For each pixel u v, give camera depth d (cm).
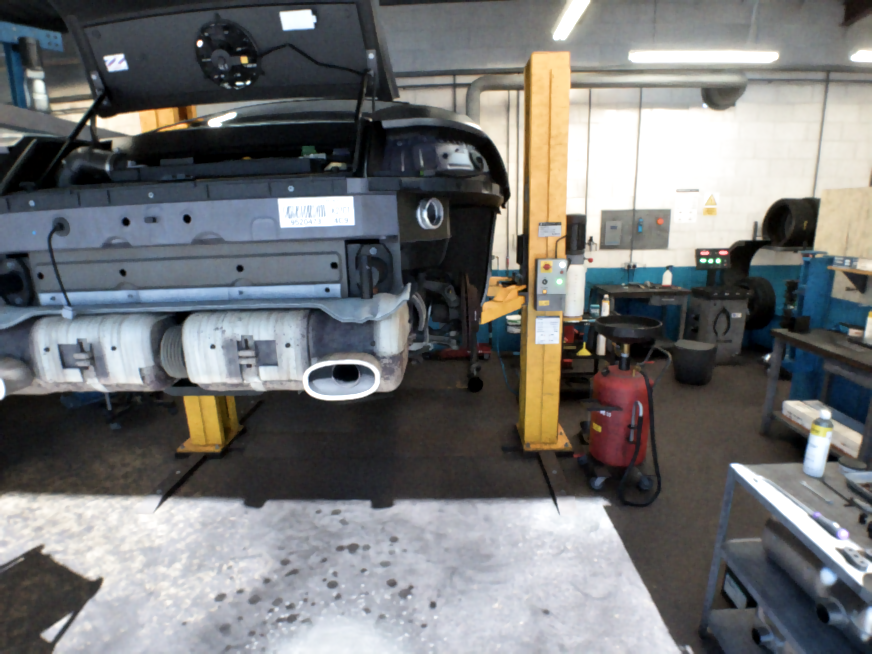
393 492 312.7
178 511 295.4
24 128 292.4
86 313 108.6
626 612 209.4
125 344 104.4
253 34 132.7
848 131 545.5
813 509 145.9
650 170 567.8
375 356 104.7
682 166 565.0
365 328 106.1
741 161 560.4
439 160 111.4
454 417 428.4
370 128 115.0
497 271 606.6
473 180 111.3
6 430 419.5
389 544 261.8
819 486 158.1
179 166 112.9
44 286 114.2
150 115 306.6
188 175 110.9
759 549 178.2
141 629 205.6
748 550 178.1
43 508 298.2
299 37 133.1
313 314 105.6
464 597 222.5
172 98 144.6
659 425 397.4
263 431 409.8
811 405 348.1
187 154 142.5
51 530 275.7
